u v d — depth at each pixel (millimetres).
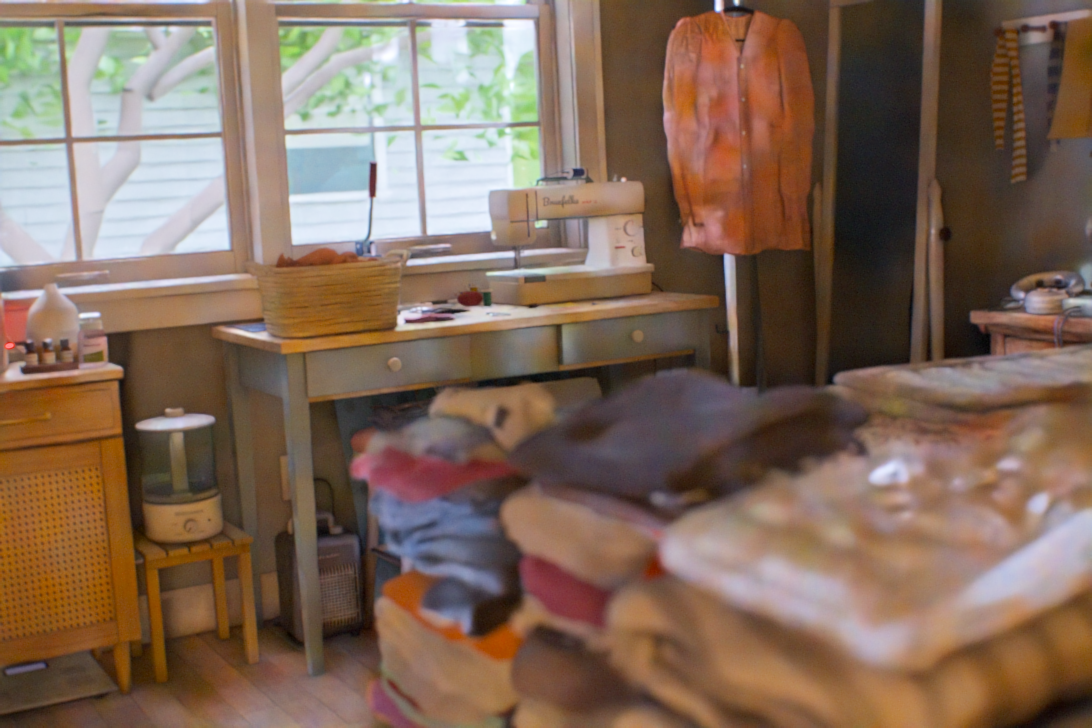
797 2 4315
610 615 1082
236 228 3597
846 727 853
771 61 3873
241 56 3539
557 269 3743
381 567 3615
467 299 3640
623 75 4031
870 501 1053
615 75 4018
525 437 1340
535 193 3608
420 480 1499
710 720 1005
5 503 2917
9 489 2918
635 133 4067
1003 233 4069
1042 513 997
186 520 3199
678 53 3712
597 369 4071
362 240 3775
